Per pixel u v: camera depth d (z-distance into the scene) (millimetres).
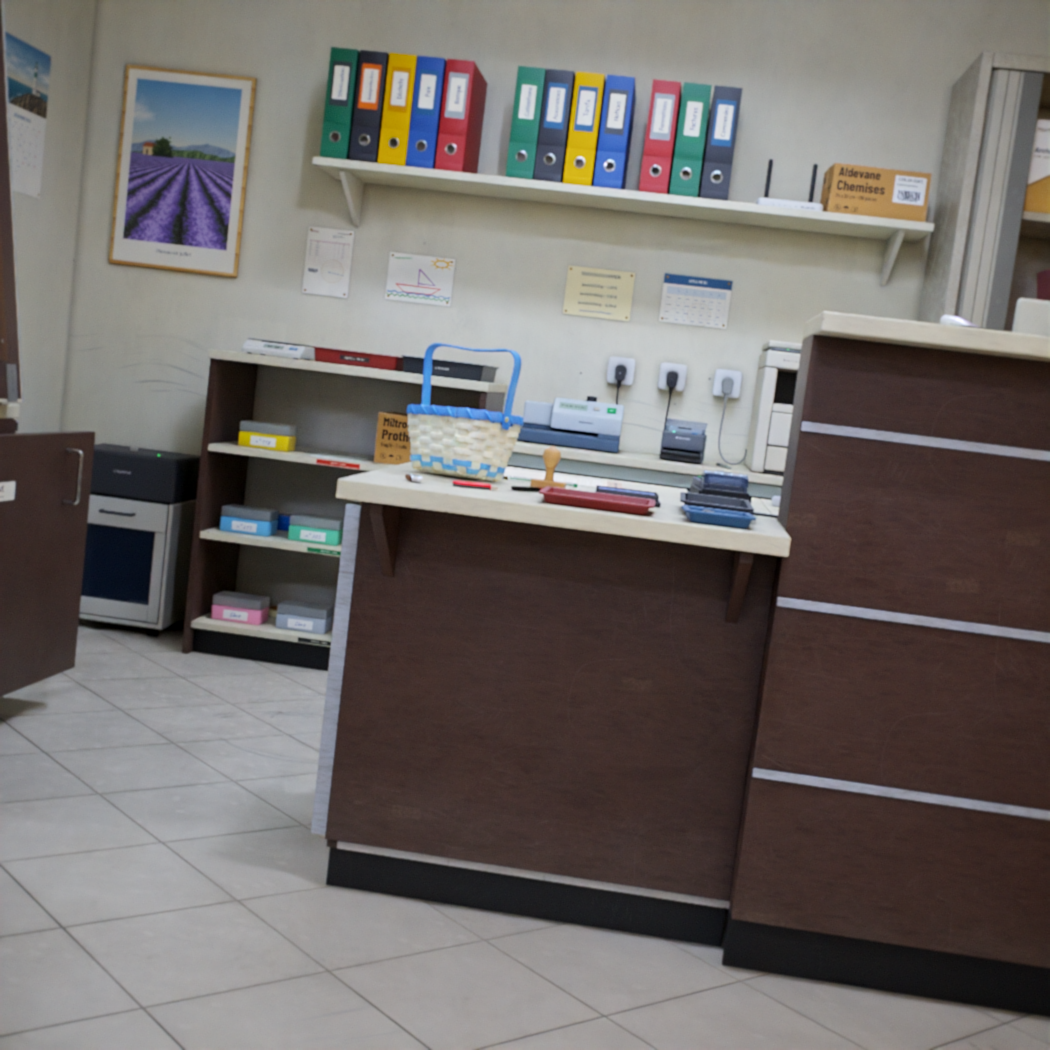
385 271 4460
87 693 3613
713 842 2372
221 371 4173
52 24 4200
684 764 2365
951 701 2229
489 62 4367
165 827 2697
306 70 4429
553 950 2336
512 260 4415
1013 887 2246
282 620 4238
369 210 4448
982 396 2182
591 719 2374
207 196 4484
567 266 4399
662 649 2351
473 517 2364
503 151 4387
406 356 4093
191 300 4535
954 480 2198
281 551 4569
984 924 2256
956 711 2230
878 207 4052
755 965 2353
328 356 4191
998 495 2193
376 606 2396
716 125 4023
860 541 2221
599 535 2345
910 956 2324
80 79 4431
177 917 2285
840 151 4280
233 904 2366
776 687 2256
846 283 4314
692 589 2336
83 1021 1905
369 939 2290
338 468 4524
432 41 4379
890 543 2217
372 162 4137
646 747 2369
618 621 2354
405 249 4447
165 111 4474
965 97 3978
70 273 4542
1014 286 4249
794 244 4320
